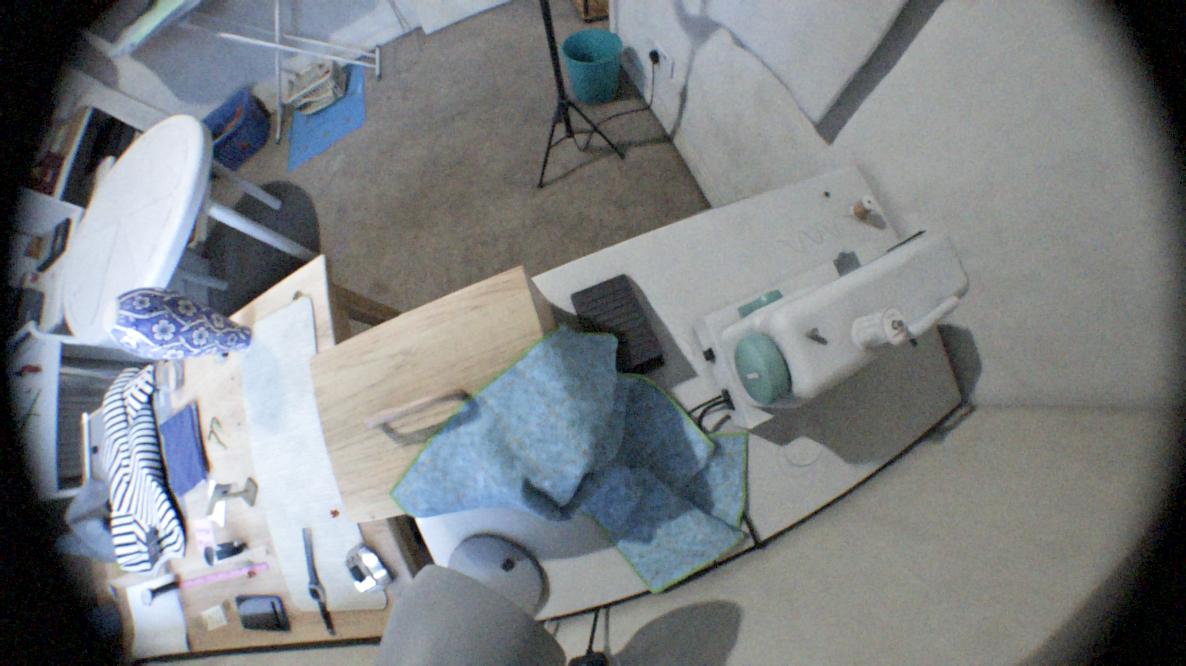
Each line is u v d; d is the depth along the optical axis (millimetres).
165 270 650
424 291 1317
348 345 360
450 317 362
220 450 479
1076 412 266
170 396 505
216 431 487
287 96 1403
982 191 342
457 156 1436
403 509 316
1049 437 268
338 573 430
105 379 912
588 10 1521
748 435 479
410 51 1635
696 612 367
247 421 486
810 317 272
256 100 1505
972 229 381
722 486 454
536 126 1449
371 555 433
